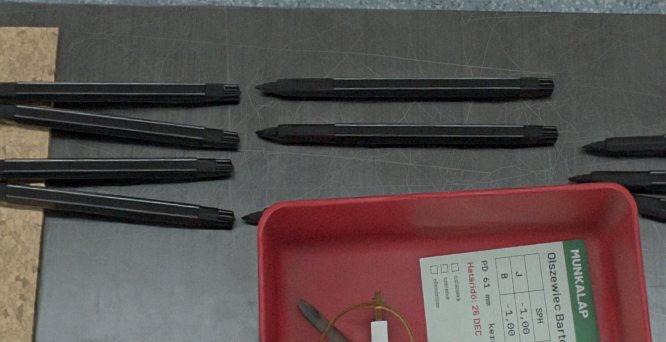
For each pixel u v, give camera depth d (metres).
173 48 0.568
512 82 0.552
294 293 0.530
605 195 0.505
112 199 0.536
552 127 0.547
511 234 0.535
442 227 0.529
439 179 0.548
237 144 0.549
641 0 1.554
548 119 0.555
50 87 0.549
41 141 0.551
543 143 0.552
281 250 0.531
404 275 0.532
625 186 0.540
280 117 0.557
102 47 0.568
